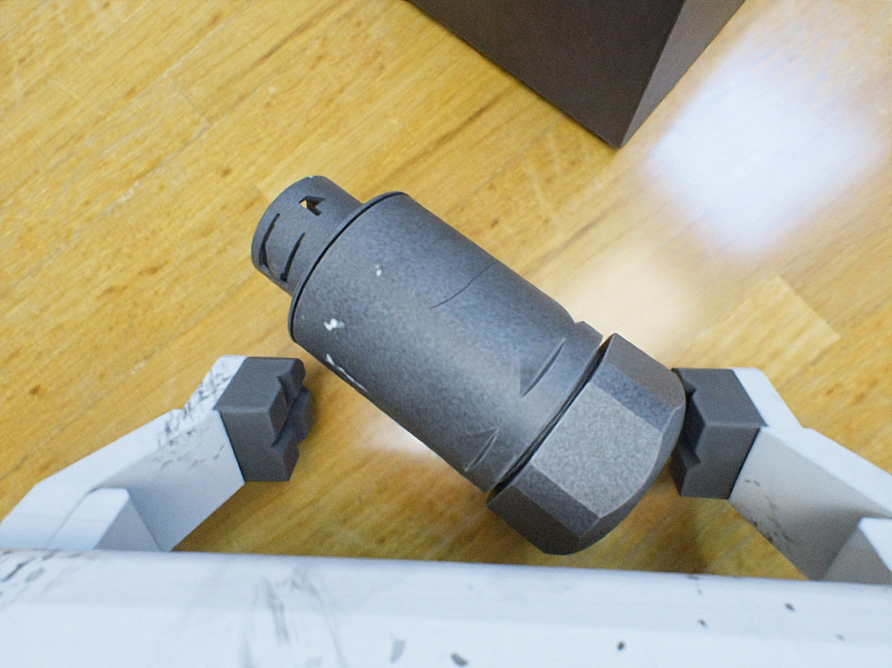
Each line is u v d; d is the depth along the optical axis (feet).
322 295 0.274
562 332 0.270
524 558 0.356
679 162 0.378
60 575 0.172
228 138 0.417
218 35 0.429
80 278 0.415
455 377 0.260
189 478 0.275
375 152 0.403
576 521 0.248
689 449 0.294
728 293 0.364
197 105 0.423
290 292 0.318
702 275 0.367
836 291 0.357
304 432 0.337
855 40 0.376
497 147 0.394
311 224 0.298
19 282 0.420
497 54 0.377
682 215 0.373
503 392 0.255
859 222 0.361
